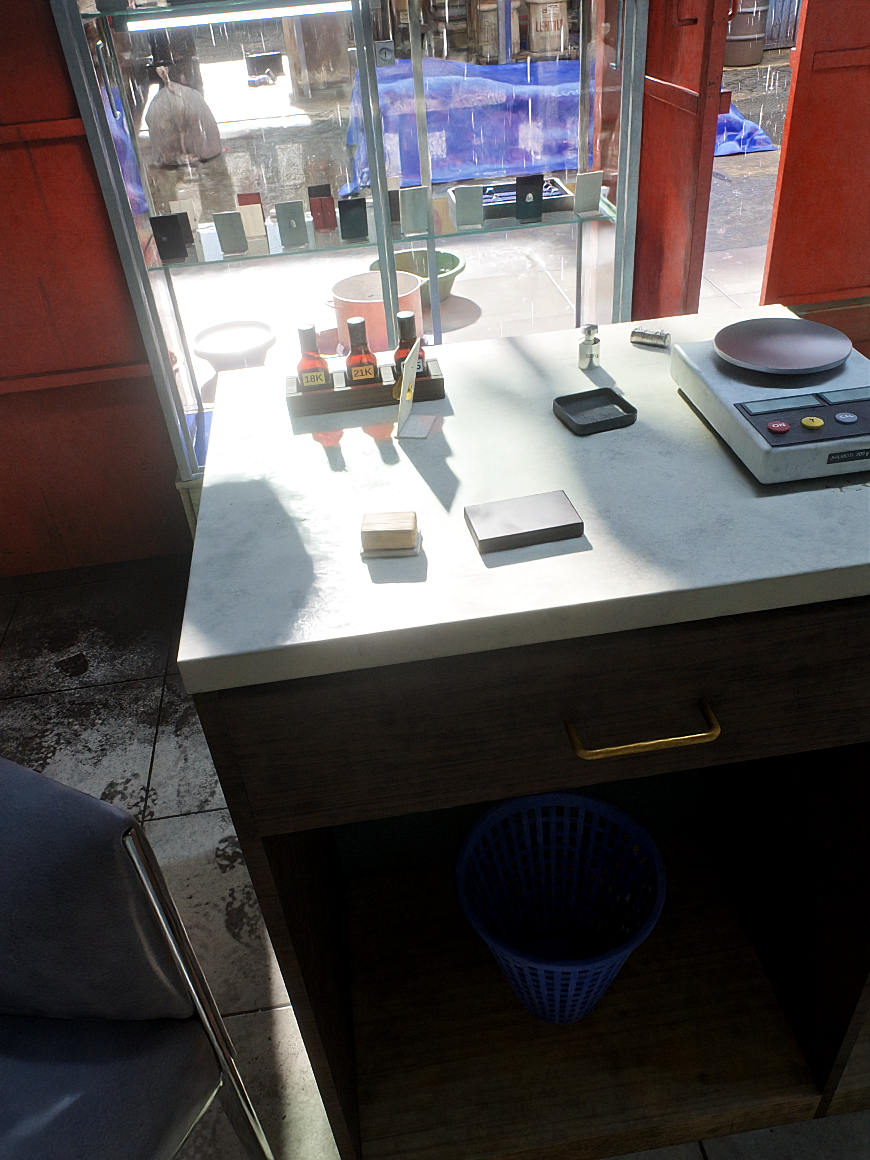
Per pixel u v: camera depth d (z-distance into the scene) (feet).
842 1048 3.539
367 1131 3.783
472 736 2.156
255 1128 3.534
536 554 2.149
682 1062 3.916
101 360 6.716
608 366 2.966
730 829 4.407
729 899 4.525
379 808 2.260
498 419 2.720
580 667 2.072
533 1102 3.828
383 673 2.018
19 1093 2.719
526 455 2.533
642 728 2.222
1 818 2.548
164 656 6.700
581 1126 3.741
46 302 6.421
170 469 7.309
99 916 2.558
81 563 7.705
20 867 2.517
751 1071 3.866
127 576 7.565
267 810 2.208
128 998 2.798
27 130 5.717
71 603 7.314
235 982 4.601
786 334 2.622
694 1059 3.922
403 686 2.031
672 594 2.008
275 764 2.119
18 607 7.322
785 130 6.436
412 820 4.566
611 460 2.477
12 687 6.542
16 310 6.424
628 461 2.467
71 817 2.486
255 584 2.131
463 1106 3.835
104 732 6.107
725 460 2.435
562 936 4.337
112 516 7.485
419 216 5.651
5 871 2.531
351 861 4.689
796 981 3.866
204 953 4.743
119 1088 2.806
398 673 2.014
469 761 2.205
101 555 7.687
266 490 2.479
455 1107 3.834
